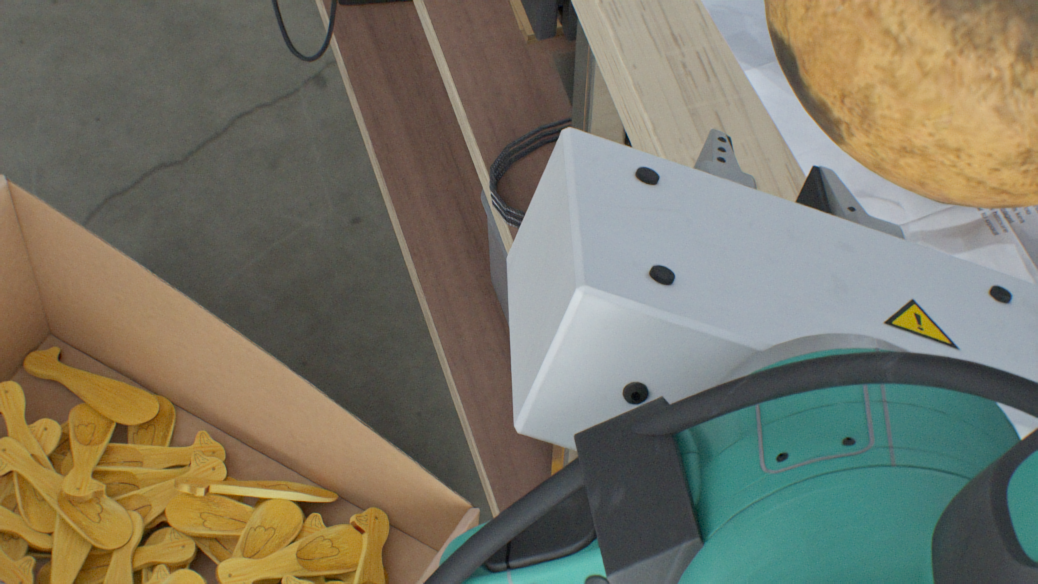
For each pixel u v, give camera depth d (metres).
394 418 2.197
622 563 0.524
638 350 0.582
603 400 0.588
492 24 1.766
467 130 1.721
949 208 1.158
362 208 2.316
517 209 1.668
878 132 1.054
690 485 0.536
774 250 0.625
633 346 0.581
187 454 2.151
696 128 1.181
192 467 2.123
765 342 0.583
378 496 2.113
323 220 2.309
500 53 1.752
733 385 0.523
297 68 2.403
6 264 2.104
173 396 2.190
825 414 0.531
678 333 0.580
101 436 2.148
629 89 1.200
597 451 0.547
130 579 2.073
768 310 0.597
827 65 1.053
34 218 2.070
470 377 2.068
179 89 2.388
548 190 0.636
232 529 2.093
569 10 1.408
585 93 1.346
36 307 2.189
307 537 2.081
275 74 2.399
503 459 2.027
